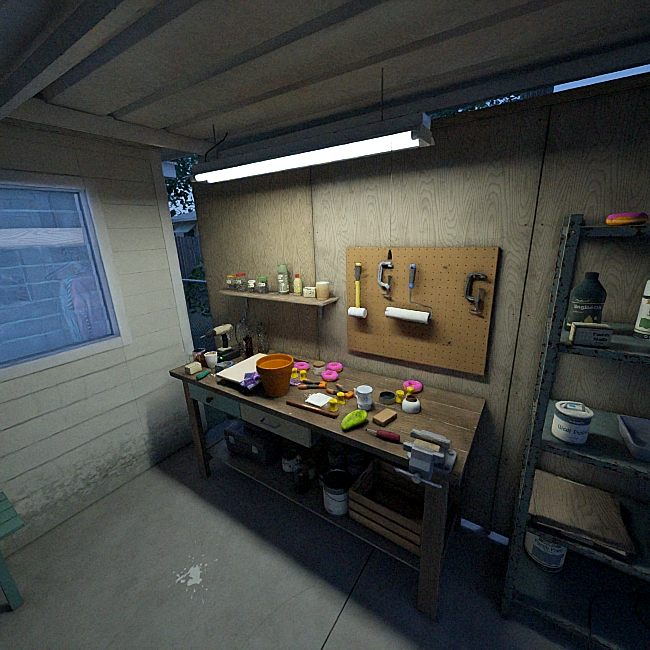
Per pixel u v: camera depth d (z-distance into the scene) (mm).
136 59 1129
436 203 1527
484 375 1615
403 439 1352
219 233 2437
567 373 1413
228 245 2417
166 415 2552
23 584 1673
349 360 2067
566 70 1191
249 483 2290
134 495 2222
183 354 2609
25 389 1799
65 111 1547
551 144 1240
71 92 1378
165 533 1929
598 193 1203
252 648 1380
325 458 2228
